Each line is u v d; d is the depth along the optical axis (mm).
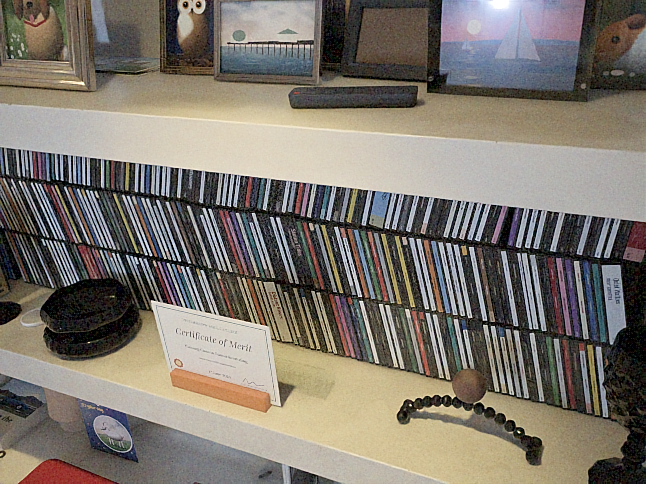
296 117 667
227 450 1455
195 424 938
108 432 1428
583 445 811
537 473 774
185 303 1112
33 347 1080
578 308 796
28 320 1150
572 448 808
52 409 1510
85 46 821
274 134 650
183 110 722
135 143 739
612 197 534
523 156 551
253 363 881
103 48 1120
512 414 869
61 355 1029
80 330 1006
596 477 752
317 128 627
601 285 768
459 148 572
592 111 625
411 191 612
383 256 885
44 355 1057
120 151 755
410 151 594
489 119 620
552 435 830
